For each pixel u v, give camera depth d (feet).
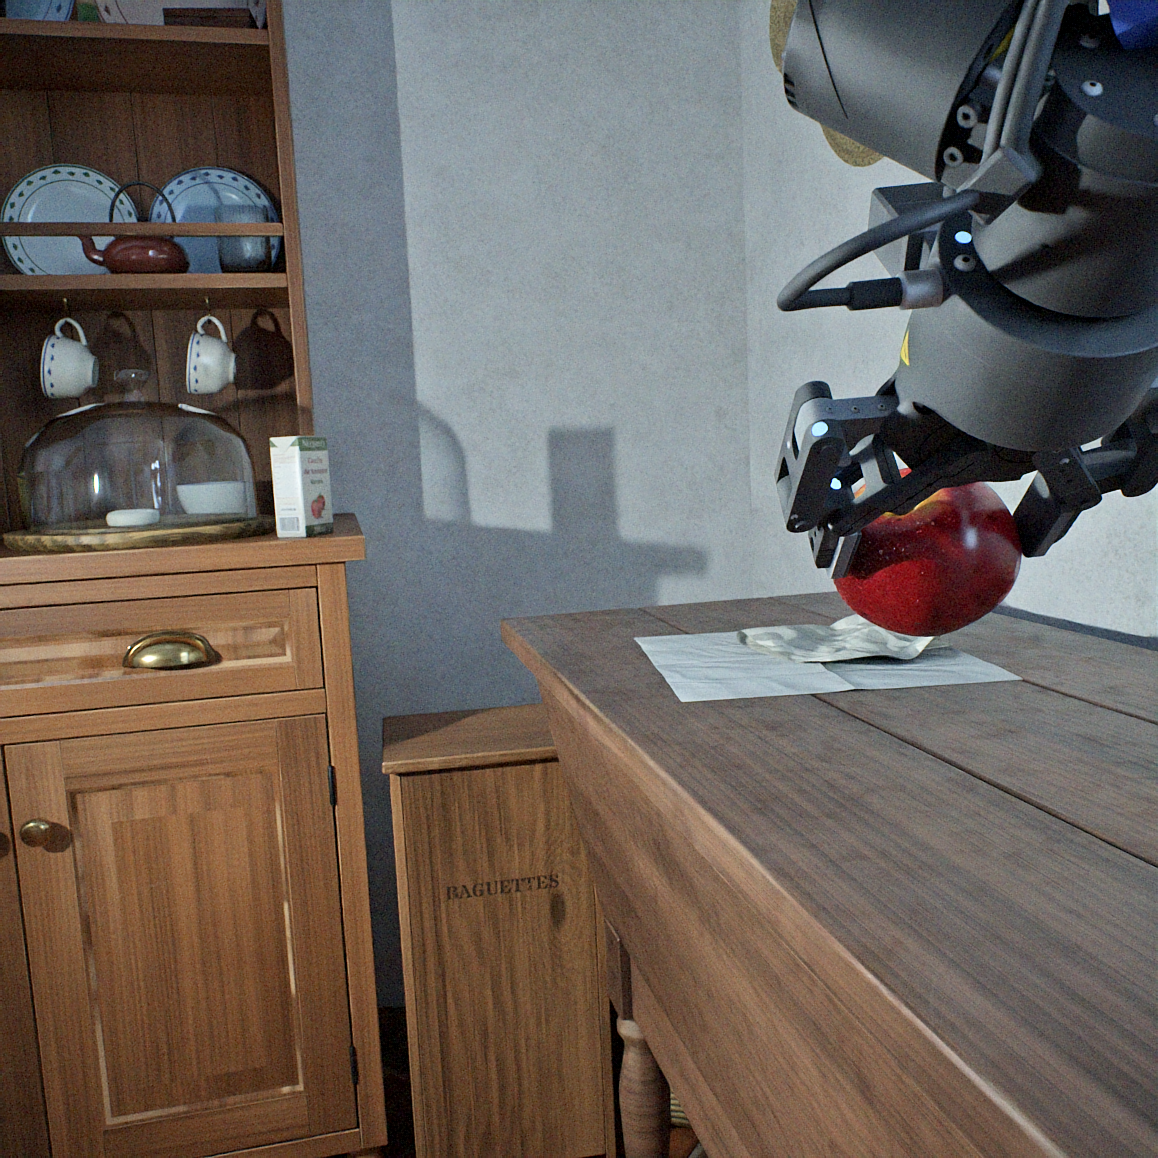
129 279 4.739
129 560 3.926
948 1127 1.298
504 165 5.821
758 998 2.025
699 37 5.994
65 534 4.026
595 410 6.100
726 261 6.182
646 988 3.473
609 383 6.101
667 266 6.103
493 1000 4.505
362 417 5.797
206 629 4.126
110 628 4.018
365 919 4.379
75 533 4.046
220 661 4.152
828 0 0.882
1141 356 0.928
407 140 5.686
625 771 2.306
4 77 5.019
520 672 6.174
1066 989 1.191
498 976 4.497
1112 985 1.195
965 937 1.324
